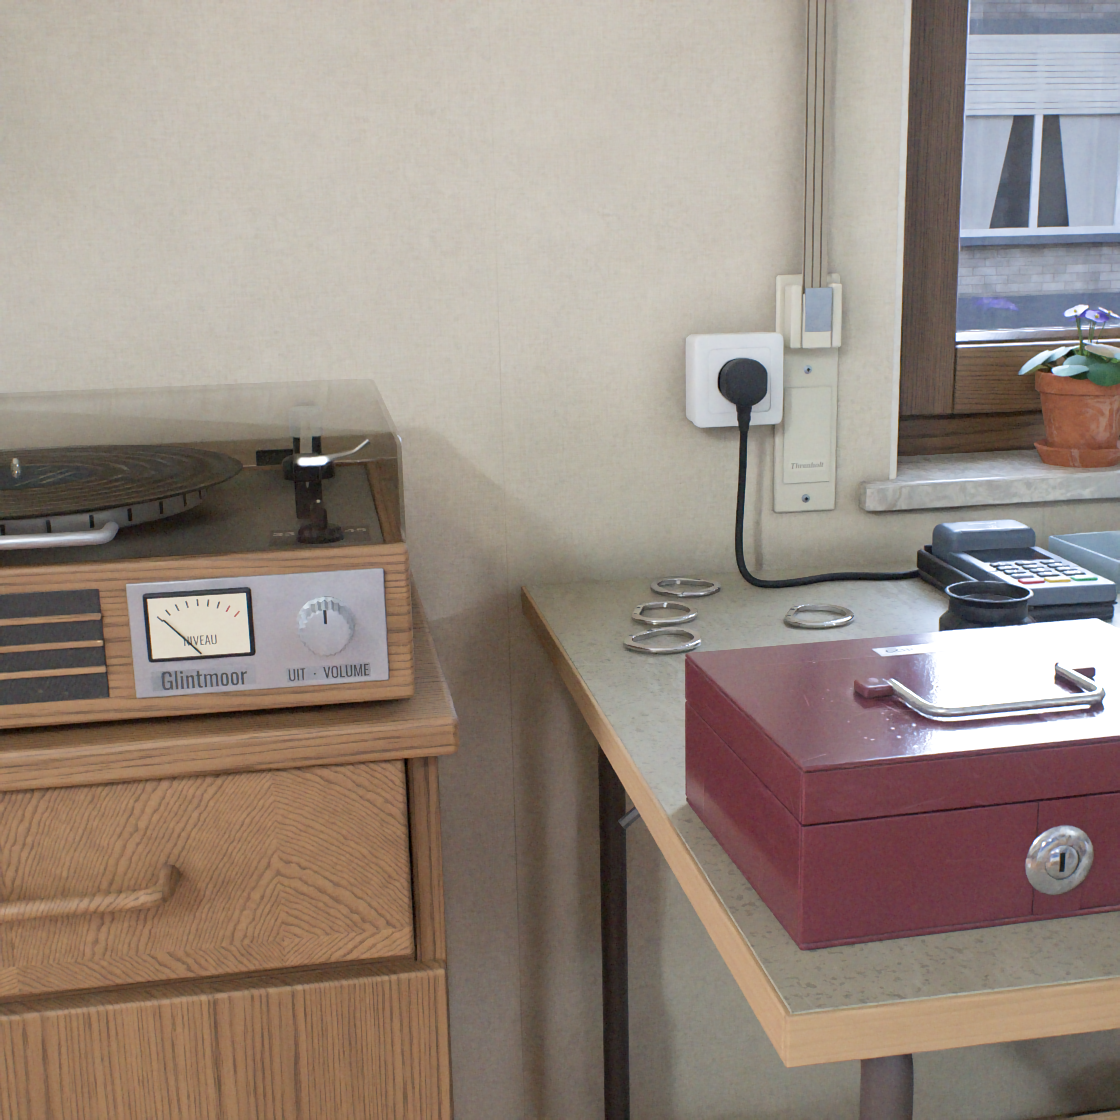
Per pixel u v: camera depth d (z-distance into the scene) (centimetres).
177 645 85.0
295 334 125.8
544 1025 145.1
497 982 143.1
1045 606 114.0
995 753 64.6
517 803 139.2
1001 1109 156.7
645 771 86.5
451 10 122.0
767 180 129.7
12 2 116.3
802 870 63.8
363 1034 92.9
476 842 139.4
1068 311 142.6
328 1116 93.8
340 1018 92.4
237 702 86.9
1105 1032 156.8
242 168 122.0
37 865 86.8
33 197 119.8
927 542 140.3
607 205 127.8
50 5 116.8
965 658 77.5
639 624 118.3
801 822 63.4
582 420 131.8
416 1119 94.9
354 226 124.6
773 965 63.6
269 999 91.2
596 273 129.0
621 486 133.8
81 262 121.6
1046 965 63.1
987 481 137.9
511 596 134.4
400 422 129.1
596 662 108.3
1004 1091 156.3
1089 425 141.2
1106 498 142.4
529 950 142.9
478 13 122.4
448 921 140.8
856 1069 152.5
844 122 129.7
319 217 124.0
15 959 87.9
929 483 137.0
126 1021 90.0
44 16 116.9
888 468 137.9
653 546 135.7
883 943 65.3
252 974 92.8
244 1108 92.6
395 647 87.8
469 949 141.8
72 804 86.3
